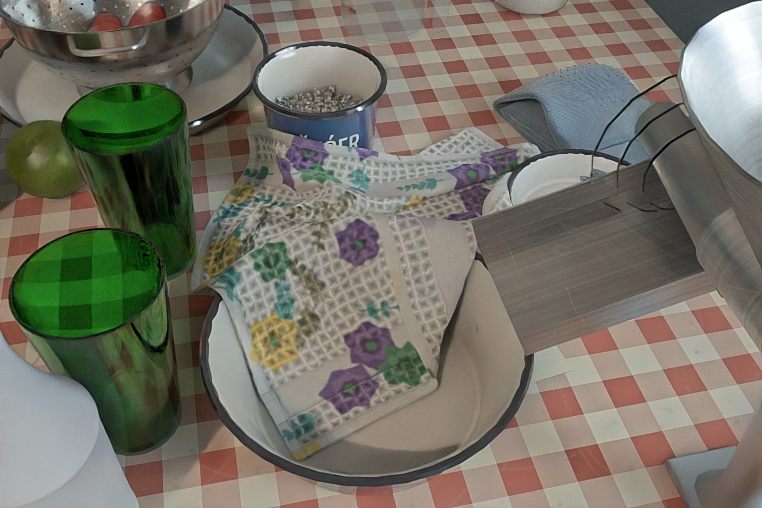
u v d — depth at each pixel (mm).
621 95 820
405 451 545
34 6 827
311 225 599
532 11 971
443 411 568
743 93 397
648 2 1224
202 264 671
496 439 560
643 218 545
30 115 812
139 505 521
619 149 768
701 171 474
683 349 618
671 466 538
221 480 534
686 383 596
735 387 594
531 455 551
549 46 931
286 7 986
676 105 481
